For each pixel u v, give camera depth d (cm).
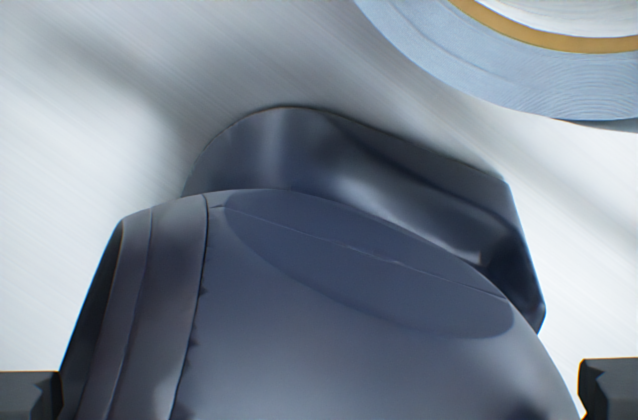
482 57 22.0
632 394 15.2
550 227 27.8
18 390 15.7
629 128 22.9
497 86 22.2
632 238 27.9
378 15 21.7
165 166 27.1
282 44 26.4
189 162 27.1
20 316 28.1
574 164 27.4
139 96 26.6
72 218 27.4
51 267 27.7
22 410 15.0
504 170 27.4
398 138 27.1
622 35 22.0
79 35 26.2
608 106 22.4
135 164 27.1
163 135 26.9
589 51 22.1
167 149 27.0
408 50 22.0
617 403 15.1
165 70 26.5
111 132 26.8
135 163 27.1
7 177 27.1
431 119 27.0
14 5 26.0
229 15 26.2
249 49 26.4
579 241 27.9
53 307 28.0
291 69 26.5
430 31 21.8
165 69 26.5
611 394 15.2
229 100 26.7
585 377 16.3
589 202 27.7
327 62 26.5
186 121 26.8
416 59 22.0
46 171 27.1
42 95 26.6
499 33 21.9
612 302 28.4
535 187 27.5
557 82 22.2
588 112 22.4
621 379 15.6
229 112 26.8
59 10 26.0
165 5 26.1
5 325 28.1
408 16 21.8
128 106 26.7
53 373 16.3
